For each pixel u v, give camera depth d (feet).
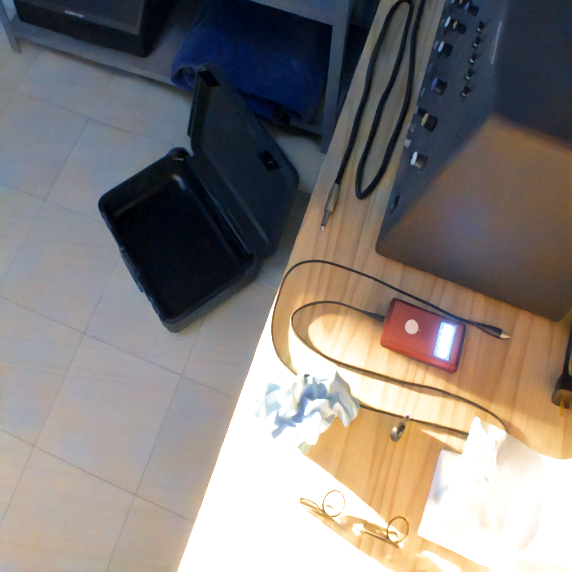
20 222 6.298
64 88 6.973
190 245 6.185
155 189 6.424
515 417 2.608
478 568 2.373
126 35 6.438
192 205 6.361
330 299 2.810
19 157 6.607
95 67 7.092
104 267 6.108
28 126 6.767
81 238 6.229
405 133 3.167
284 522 2.441
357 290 2.828
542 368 2.692
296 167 6.573
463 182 2.248
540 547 2.332
